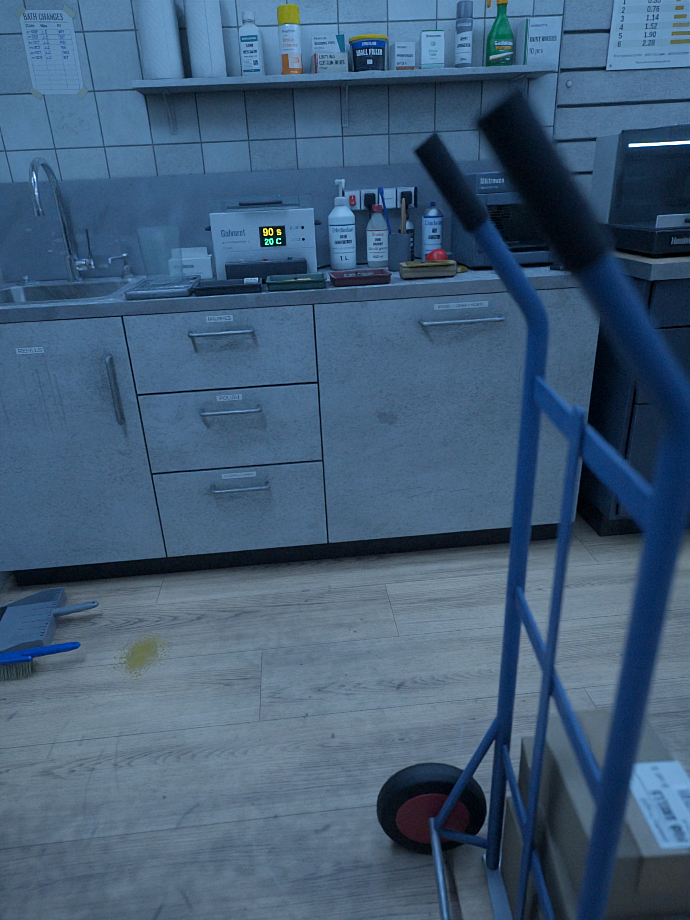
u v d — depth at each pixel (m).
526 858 0.832
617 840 0.557
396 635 1.692
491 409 1.813
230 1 1.824
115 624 1.792
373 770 1.309
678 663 1.550
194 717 1.462
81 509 1.825
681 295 1.701
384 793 1.091
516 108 0.323
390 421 1.800
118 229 2.038
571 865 0.745
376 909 1.060
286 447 1.803
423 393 1.774
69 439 1.736
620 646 1.614
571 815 0.736
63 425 1.718
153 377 1.686
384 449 1.834
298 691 1.522
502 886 1.079
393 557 2.043
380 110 1.971
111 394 1.695
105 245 2.054
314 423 1.781
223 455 1.796
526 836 0.828
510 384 1.787
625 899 0.698
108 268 2.083
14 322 1.601
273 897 1.086
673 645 1.609
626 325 0.370
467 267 1.901
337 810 1.229
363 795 1.257
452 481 1.897
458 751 1.342
